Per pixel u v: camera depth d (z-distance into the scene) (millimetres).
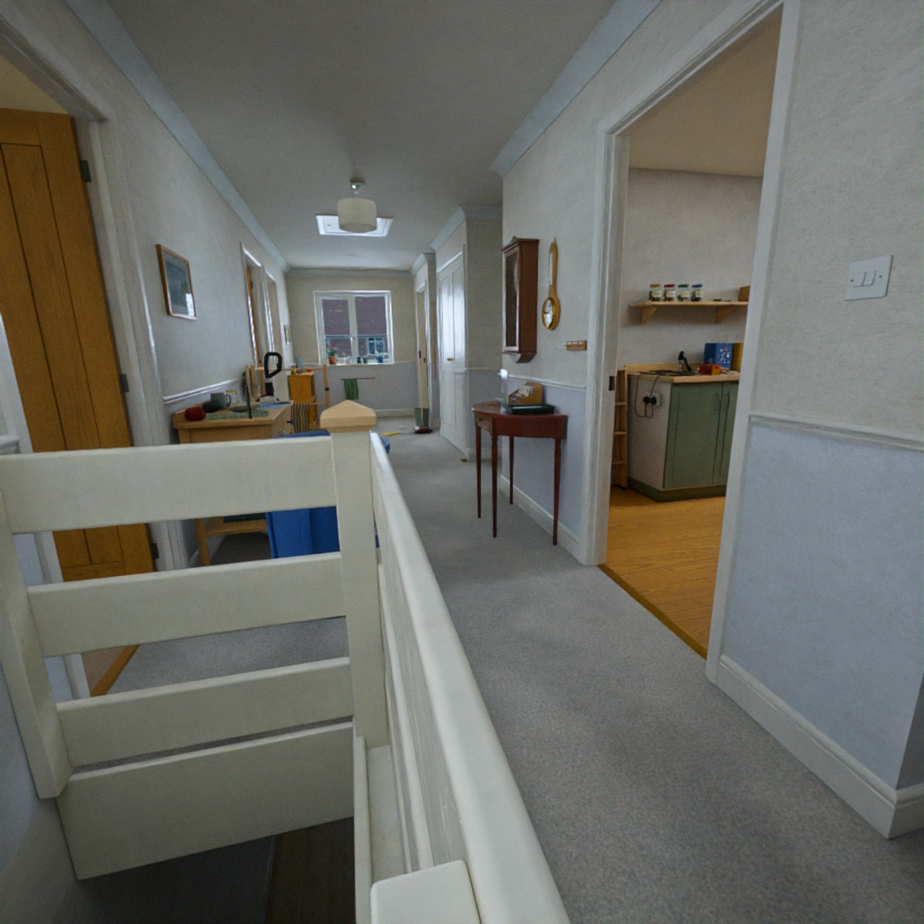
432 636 362
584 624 1922
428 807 374
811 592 1224
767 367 1304
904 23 941
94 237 1840
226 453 1157
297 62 2044
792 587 1277
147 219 2106
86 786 1238
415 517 3183
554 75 2180
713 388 3216
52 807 1219
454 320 5008
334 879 3428
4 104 1779
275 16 1761
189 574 1202
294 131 2683
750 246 3682
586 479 2342
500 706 1492
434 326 6429
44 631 1150
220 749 1310
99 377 1925
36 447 1921
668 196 3439
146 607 1194
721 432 3312
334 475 1141
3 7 1229
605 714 1451
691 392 3180
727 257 3657
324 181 3484
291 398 6545
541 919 182
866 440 1055
